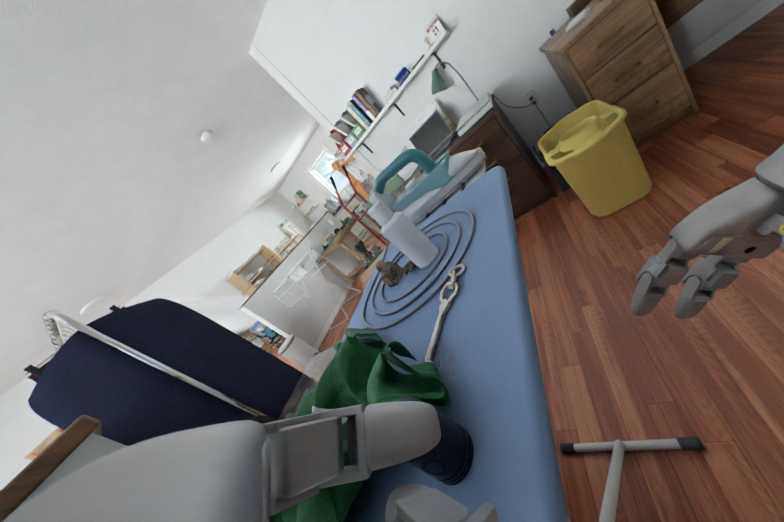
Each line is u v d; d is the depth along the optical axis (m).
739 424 0.647
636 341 0.918
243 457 0.053
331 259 4.440
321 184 6.376
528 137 2.121
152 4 1.338
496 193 0.405
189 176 2.802
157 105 1.809
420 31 1.852
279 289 3.573
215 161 3.025
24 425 2.909
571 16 1.595
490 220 0.362
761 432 0.617
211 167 3.050
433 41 1.812
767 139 1.035
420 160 0.599
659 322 0.905
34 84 1.183
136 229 2.706
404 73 1.948
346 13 1.878
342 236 3.924
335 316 3.975
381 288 0.497
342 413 0.113
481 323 0.243
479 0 1.693
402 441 0.107
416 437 0.108
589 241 1.355
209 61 1.902
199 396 1.147
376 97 2.177
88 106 1.442
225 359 1.272
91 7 1.152
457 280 0.323
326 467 0.096
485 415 0.181
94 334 1.002
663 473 0.684
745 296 0.788
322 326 3.759
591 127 1.152
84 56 1.261
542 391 0.172
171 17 1.461
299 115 4.147
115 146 1.771
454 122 2.168
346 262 4.643
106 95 1.479
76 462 0.289
